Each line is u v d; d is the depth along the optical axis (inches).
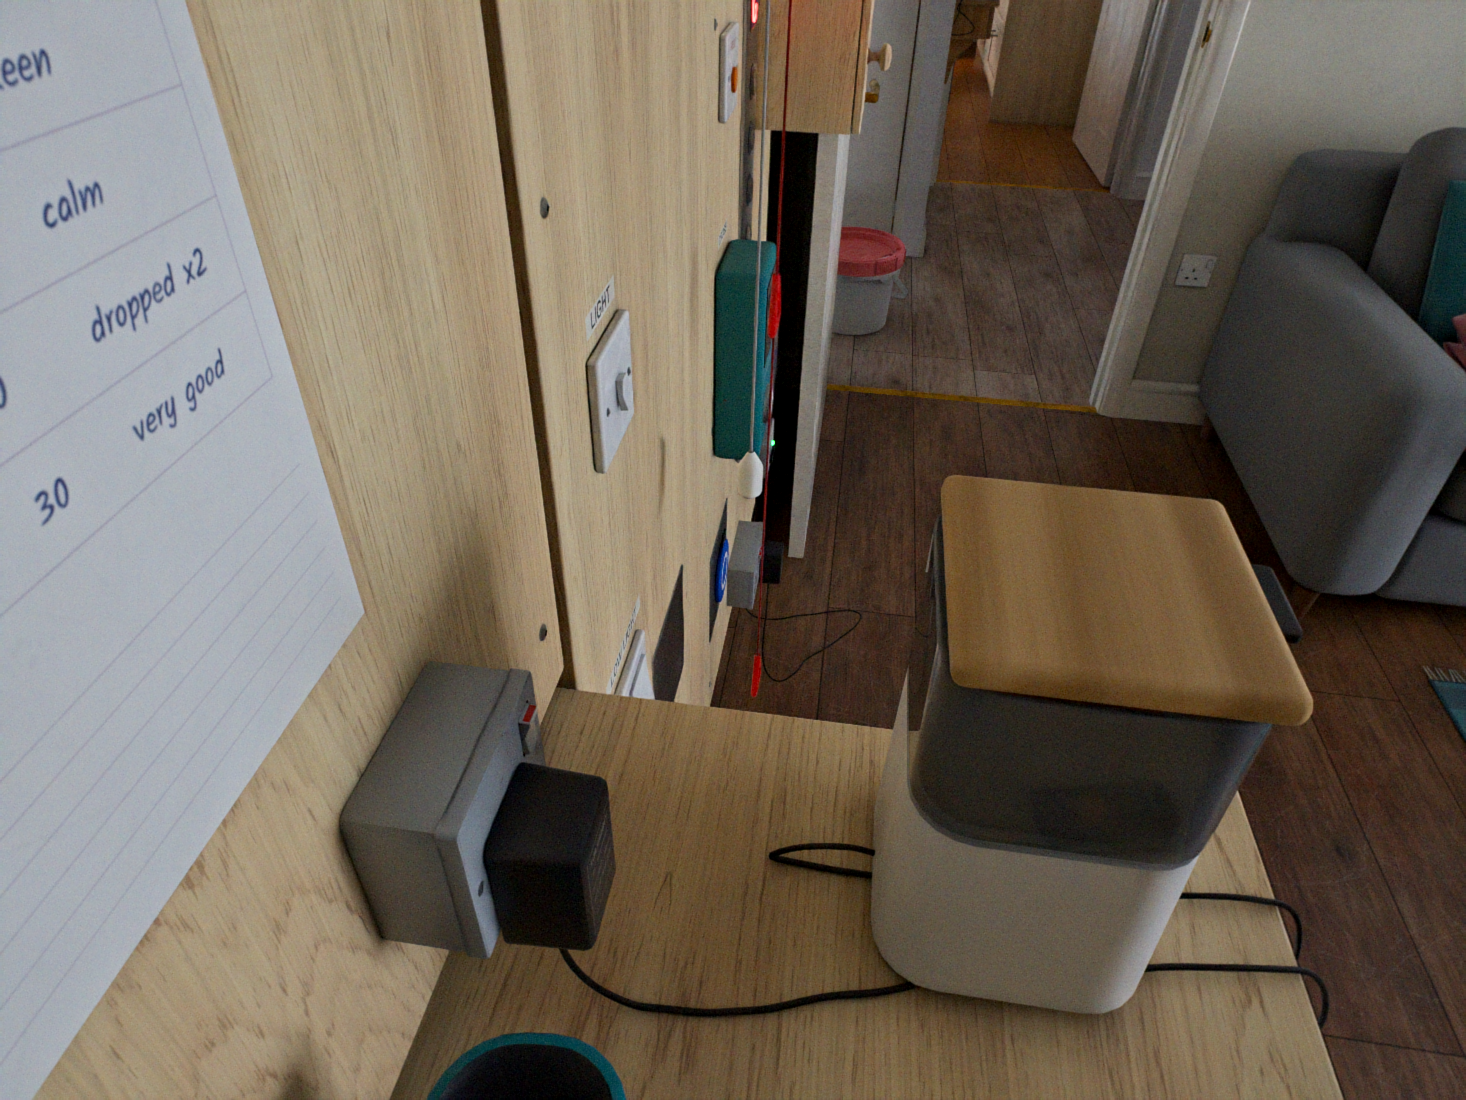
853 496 95.13
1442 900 60.30
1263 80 86.93
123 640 8.86
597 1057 12.90
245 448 10.38
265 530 10.91
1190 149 90.70
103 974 9.06
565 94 20.02
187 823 10.07
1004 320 129.34
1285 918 59.12
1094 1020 18.86
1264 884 21.35
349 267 12.24
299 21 10.65
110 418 8.42
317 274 11.53
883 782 21.02
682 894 20.91
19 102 7.20
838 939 20.13
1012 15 201.19
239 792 10.94
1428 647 78.96
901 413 108.60
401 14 12.88
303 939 12.87
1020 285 139.21
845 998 19.06
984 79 250.03
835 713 72.03
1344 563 74.79
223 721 10.50
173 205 8.91
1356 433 70.27
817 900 20.85
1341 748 70.13
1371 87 85.99
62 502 7.99
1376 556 73.97
